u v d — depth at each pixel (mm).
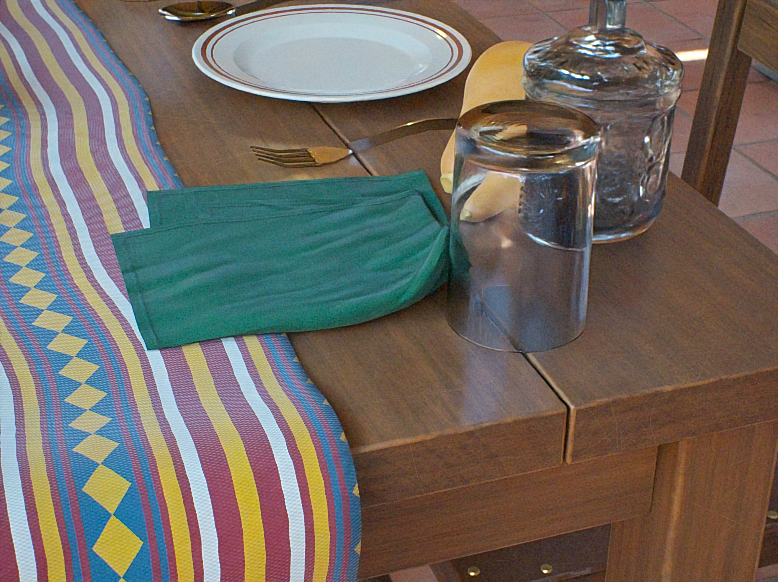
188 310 697
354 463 610
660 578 759
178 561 567
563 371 663
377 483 619
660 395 653
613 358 673
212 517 574
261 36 1024
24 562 551
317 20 1050
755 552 770
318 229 775
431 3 1130
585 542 1021
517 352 676
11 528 555
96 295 716
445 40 1008
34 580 551
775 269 752
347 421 625
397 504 693
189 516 572
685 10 3524
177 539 568
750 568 775
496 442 632
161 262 741
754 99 3016
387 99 952
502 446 634
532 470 646
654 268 751
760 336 693
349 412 631
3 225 782
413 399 641
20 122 908
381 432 618
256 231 772
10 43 1035
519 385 652
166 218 788
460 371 662
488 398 642
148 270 734
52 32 1055
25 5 1109
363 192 821
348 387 649
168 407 626
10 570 548
